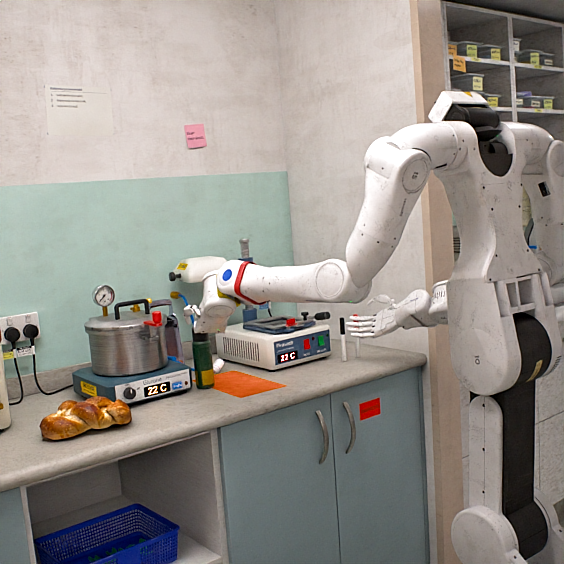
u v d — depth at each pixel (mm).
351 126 2351
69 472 1559
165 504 2035
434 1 2117
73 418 1648
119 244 2234
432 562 2310
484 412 1539
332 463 2022
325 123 2445
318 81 2445
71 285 2142
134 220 2262
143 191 2277
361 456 2093
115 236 2224
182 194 2366
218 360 2186
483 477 1562
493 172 1504
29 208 2053
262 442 1864
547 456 2721
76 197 2140
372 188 1410
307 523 1973
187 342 2383
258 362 2160
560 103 3261
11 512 1463
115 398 1831
